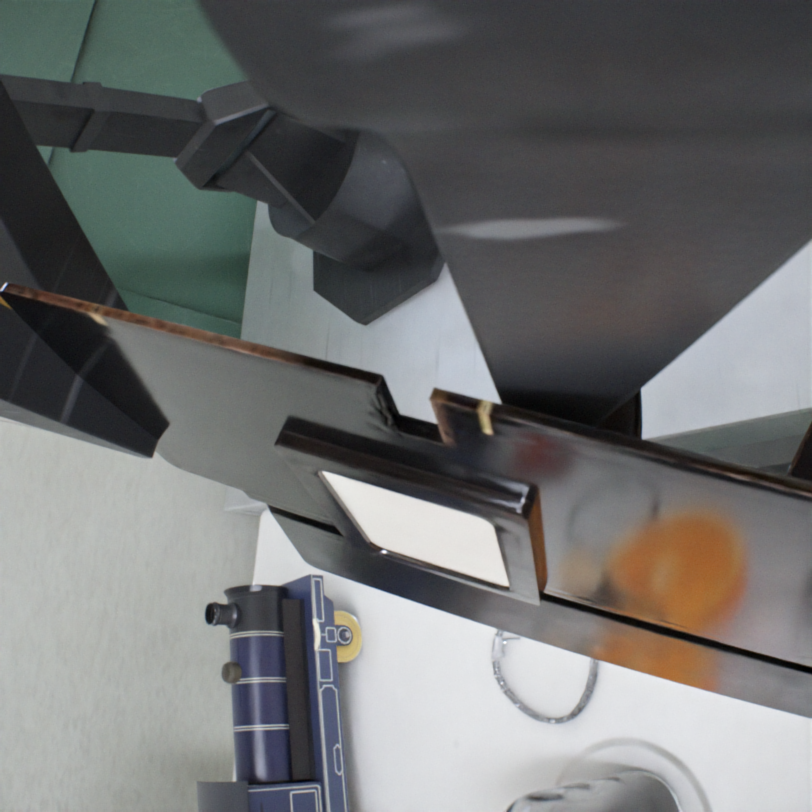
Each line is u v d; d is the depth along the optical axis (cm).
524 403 6.0
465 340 54.5
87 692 67.0
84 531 70.4
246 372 6.6
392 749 40.8
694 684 10.6
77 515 70.2
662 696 29.8
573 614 9.9
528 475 6.2
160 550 75.0
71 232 8.6
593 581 8.2
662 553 6.7
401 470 7.1
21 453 67.9
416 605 42.0
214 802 36.9
